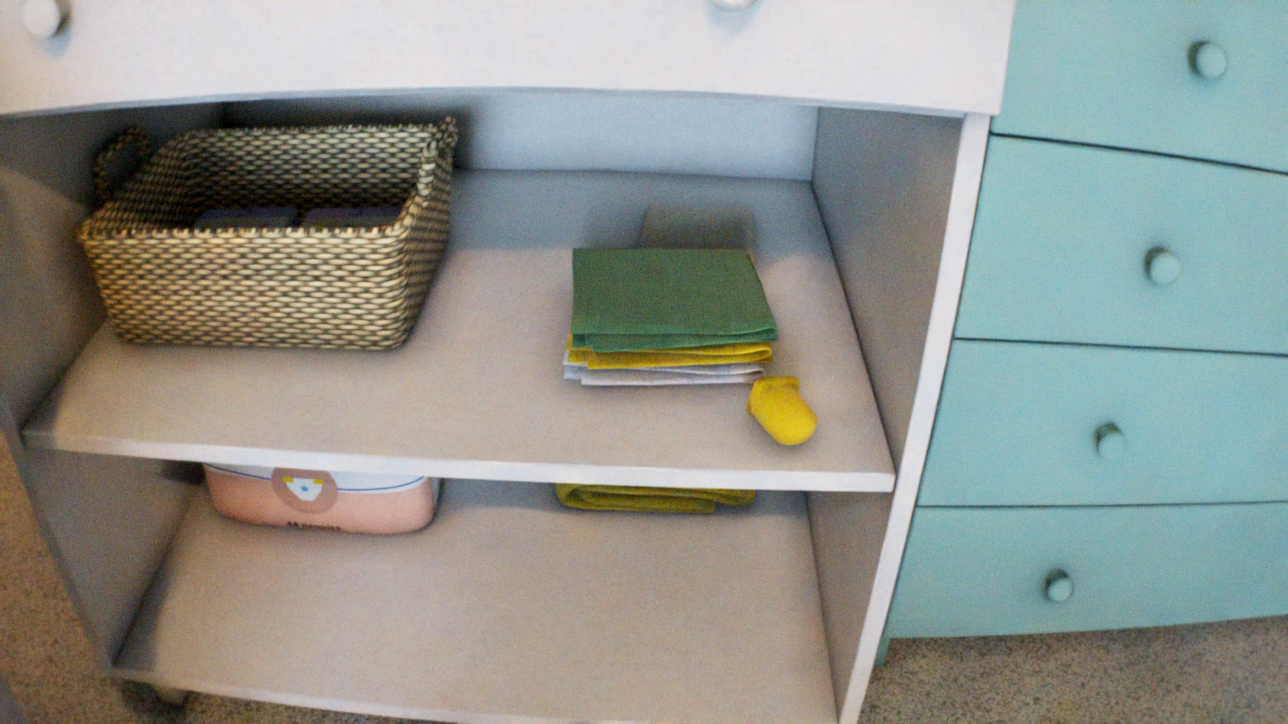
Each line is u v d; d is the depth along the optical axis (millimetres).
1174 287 857
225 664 978
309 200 1083
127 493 1012
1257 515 1010
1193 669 1129
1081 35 737
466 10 582
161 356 899
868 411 871
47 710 994
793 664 1029
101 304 944
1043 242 837
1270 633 1172
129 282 863
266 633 1021
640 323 884
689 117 1251
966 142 647
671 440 827
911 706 1101
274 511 1142
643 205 1204
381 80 605
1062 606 1075
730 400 877
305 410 839
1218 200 809
